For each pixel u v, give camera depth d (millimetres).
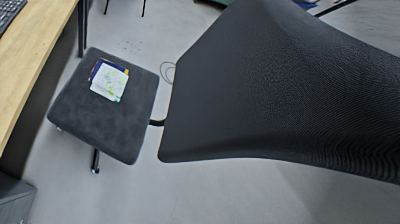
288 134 146
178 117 406
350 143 122
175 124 403
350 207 785
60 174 866
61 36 1545
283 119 154
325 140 129
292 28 190
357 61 141
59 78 1264
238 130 201
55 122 621
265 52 209
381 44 1671
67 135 1008
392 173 117
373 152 117
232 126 215
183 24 1746
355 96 129
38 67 424
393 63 136
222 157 226
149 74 754
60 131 1022
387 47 1637
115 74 729
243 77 235
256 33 240
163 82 1265
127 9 1855
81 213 742
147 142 987
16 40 478
